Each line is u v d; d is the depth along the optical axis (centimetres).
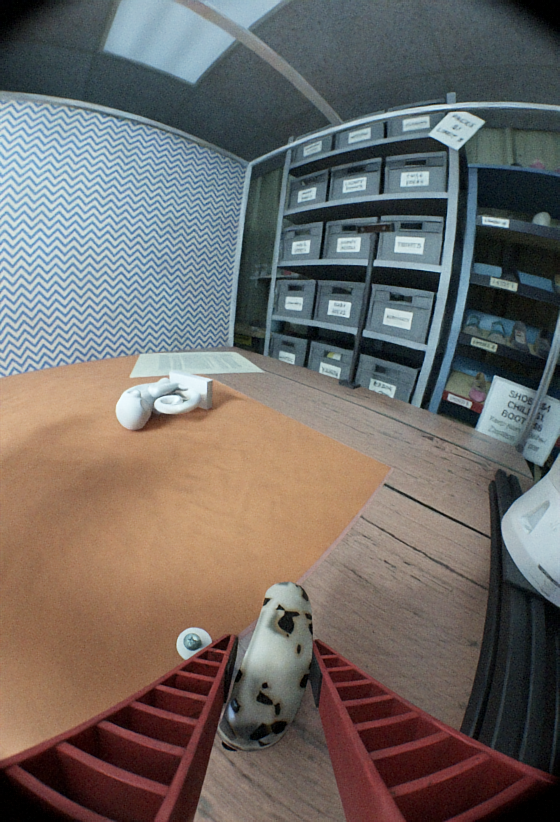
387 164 67.3
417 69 35.3
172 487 25.6
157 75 46.9
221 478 28.6
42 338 56.7
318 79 56.2
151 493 24.0
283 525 22.9
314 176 92.4
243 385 63.5
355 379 107.2
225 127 100.1
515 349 61.9
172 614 12.8
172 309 91.7
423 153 55.5
